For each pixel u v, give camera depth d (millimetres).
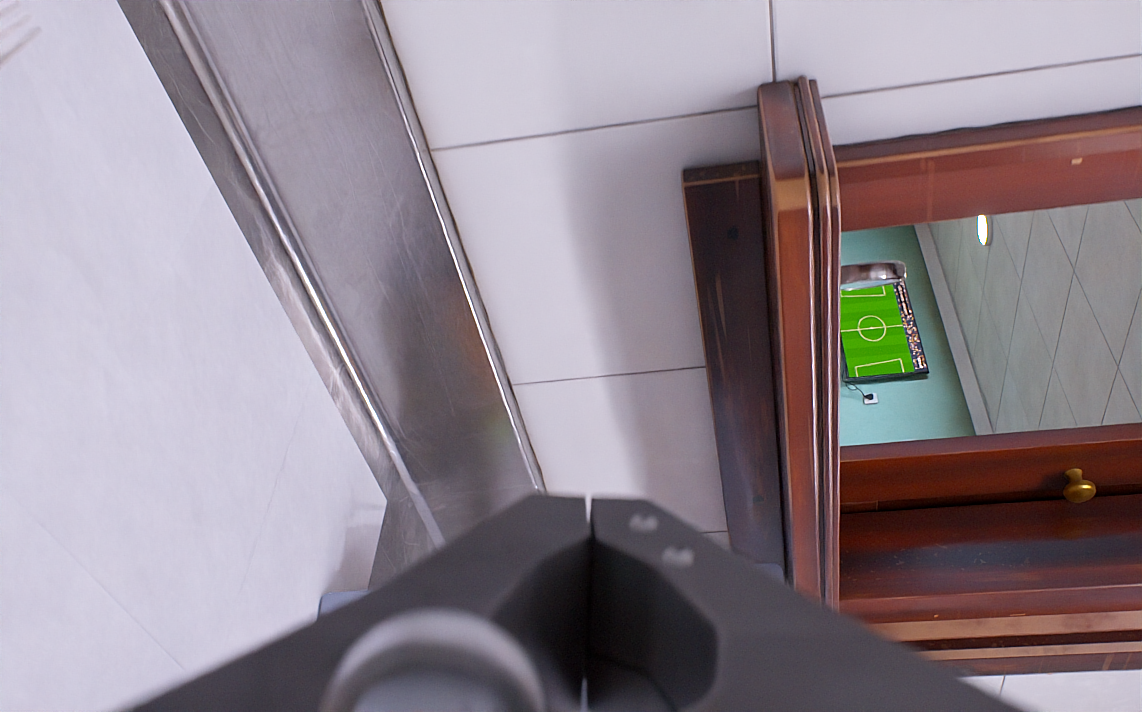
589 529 135
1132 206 3685
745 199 577
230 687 85
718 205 581
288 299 618
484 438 749
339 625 99
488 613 105
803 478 630
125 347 450
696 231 595
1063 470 1017
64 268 414
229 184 558
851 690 91
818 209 481
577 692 135
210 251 531
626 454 781
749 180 567
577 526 136
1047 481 1032
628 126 566
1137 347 3761
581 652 135
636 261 638
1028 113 548
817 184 478
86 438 418
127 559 438
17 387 381
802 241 493
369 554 707
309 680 88
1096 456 999
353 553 679
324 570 632
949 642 960
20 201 392
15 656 368
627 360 705
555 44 532
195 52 524
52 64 418
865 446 1031
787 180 482
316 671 89
